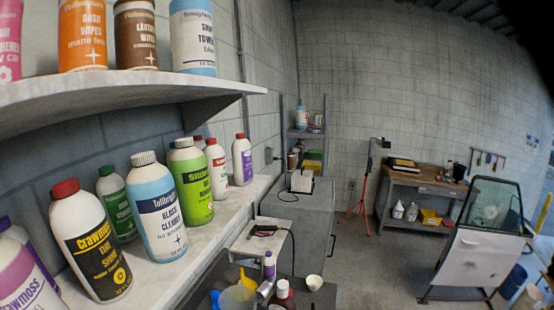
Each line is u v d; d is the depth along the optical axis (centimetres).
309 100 269.3
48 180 30.0
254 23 107.4
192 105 63.1
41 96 10.7
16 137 21.8
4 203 21.3
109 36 33.6
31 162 25.8
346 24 194.3
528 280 92.3
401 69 193.3
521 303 68.5
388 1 149.2
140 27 25.8
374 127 248.0
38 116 16.8
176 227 35.2
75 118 33.1
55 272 32.0
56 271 32.2
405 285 171.8
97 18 17.9
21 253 13.9
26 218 25.9
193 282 85.0
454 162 195.6
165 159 62.7
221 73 84.1
